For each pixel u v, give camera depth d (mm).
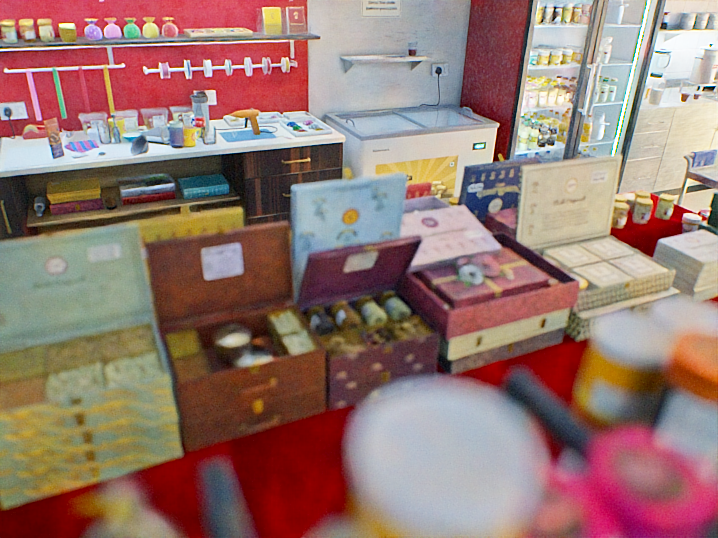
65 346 1459
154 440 1404
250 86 3739
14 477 1290
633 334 663
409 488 274
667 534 389
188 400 1410
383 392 1689
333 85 3991
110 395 1300
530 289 1867
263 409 1525
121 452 1380
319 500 1751
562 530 378
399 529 282
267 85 3782
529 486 280
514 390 673
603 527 381
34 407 1234
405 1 3940
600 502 398
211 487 524
